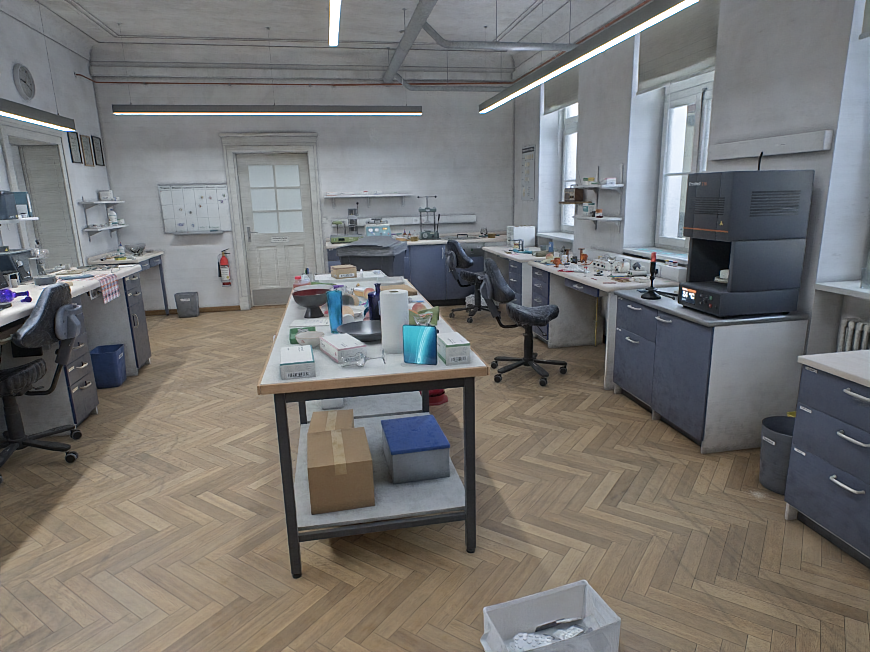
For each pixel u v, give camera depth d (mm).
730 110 3719
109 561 2425
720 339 3109
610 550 2417
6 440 3671
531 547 2450
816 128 3081
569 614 2059
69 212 5951
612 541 2478
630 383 3983
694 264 3414
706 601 2107
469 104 7732
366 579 2272
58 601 2190
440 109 7673
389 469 2706
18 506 2883
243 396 4397
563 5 5667
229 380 4790
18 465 3333
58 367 3308
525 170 7569
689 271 3421
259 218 7762
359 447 2489
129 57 6817
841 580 2200
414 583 2242
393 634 1985
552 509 2738
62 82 6012
